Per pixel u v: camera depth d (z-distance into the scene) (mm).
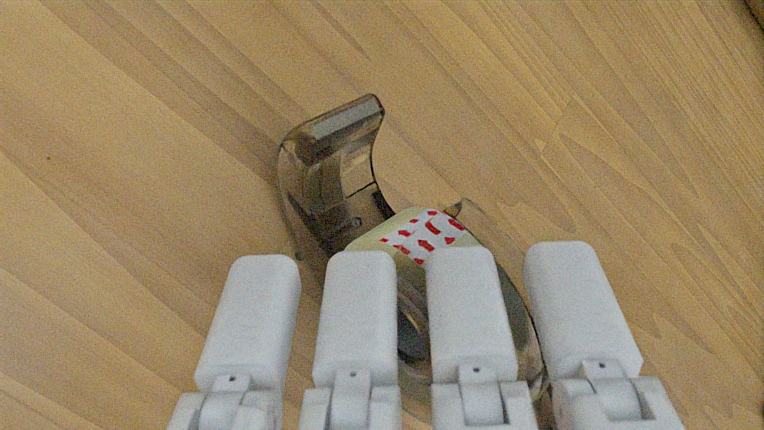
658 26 317
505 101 242
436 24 228
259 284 105
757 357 320
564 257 105
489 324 93
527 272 109
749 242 335
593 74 278
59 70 152
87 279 148
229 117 175
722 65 350
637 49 302
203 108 171
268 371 91
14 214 142
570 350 88
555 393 89
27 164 145
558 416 87
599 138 273
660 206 292
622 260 268
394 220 151
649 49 309
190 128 168
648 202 287
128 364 150
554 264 104
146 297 155
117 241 153
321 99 194
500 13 249
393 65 213
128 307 152
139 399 150
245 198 174
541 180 247
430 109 219
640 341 267
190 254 163
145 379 152
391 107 209
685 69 326
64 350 143
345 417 83
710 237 313
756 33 382
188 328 160
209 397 87
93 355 146
